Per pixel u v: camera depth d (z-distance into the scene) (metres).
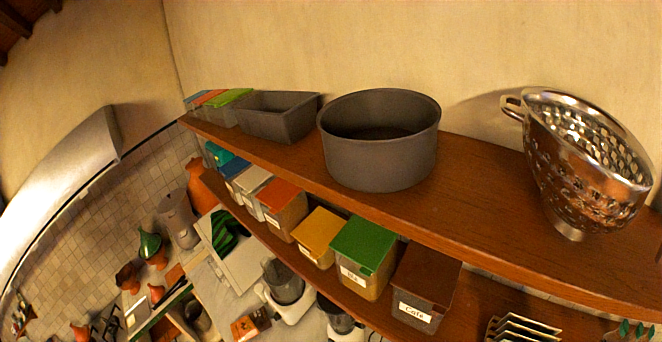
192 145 1.845
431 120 0.366
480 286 0.470
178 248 1.496
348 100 0.440
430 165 0.320
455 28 0.325
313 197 0.881
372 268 0.442
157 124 1.535
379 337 0.883
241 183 0.781
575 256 0.146
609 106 0.153
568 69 0.204
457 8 0.305
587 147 0.214
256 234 0.772
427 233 0.248
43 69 0.503
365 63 0.485
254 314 0.999
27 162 0.476
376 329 0.466
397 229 0.279
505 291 0.431
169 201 1.337
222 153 1.017
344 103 0.437
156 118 1.517
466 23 0.307
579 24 0.155
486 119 0.356
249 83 0.846
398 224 0.274
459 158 0.344
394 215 0.277
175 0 1.067
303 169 0.397
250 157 0.493
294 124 0.467
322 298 0.709
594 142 0.182
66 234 0.870
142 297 1.260
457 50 0.341
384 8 0.395
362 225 0.540
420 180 0.314
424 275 0.403
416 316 0.411
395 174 0.296
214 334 1.697
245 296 1.145
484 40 0.299
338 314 0.659
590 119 0.185
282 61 0.663
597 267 0.116
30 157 0.506
